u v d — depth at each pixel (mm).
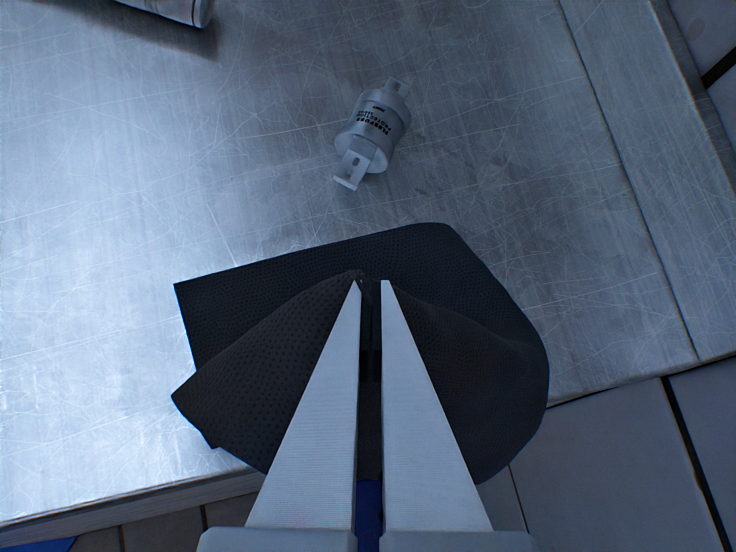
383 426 118
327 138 333
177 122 319
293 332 178
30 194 292
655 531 411
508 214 340
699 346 332
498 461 305
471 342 227
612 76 363
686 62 320
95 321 279
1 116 302
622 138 363
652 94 336
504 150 354
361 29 361
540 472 544
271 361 180
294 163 325
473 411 259
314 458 106
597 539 477
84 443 263
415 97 353
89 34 325
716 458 352
